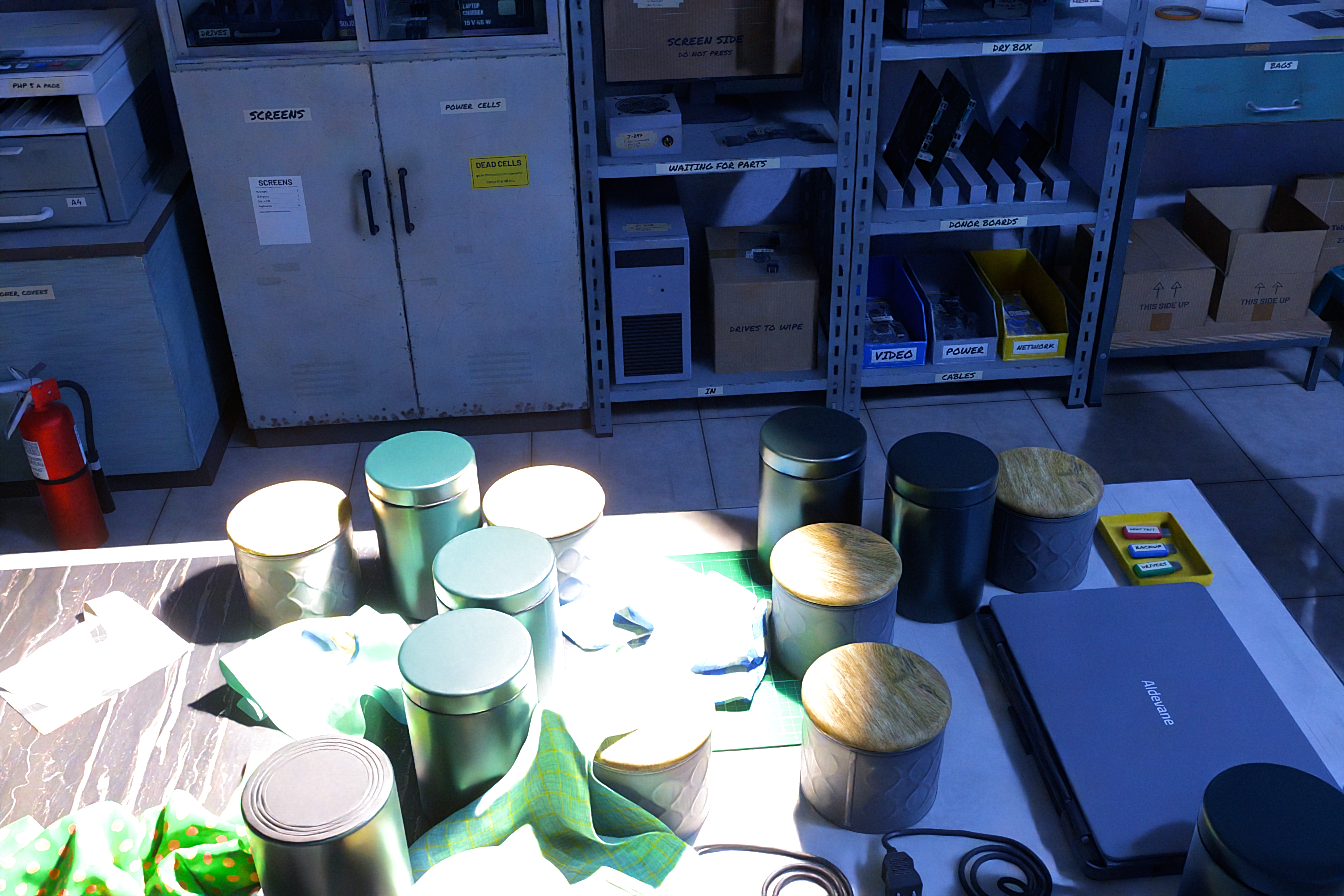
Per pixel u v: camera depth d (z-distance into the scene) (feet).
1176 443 10.017
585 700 3.641
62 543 9.087
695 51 9.707
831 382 10.170
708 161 9.177
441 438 4.528
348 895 3.168
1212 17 9.410
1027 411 10.457
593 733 3.545
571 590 4.541
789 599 4.141
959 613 4.491
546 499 4.530
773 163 9.221
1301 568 8.704
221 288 9.341
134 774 3.991
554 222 9.284
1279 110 9.118
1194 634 4.276
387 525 4.390
